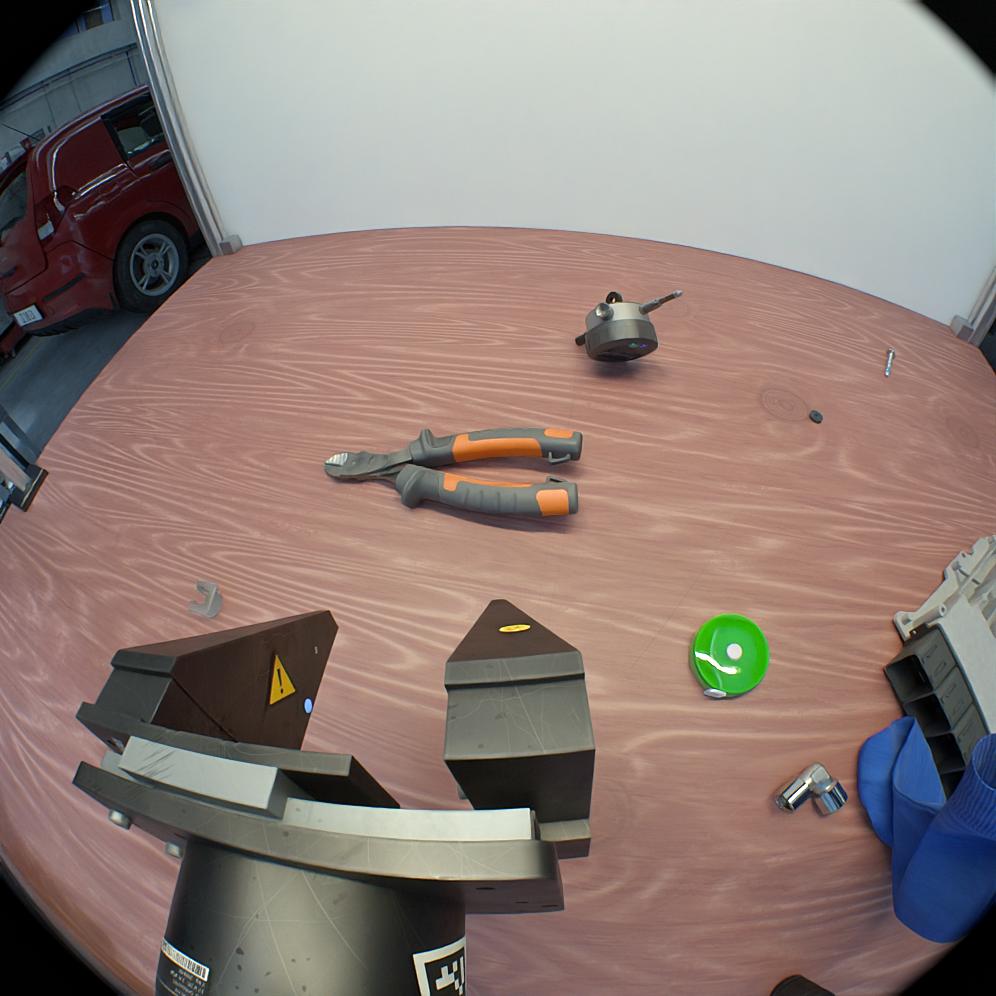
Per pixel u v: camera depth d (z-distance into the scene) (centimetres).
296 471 33.3
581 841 8.4
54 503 33.4
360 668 24.6
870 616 23.8
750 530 28.4
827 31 21.8
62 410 166.7
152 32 26.4
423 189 53.1
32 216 109.1
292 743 12.2
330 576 28.1
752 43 27.2
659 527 29.0
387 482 32.2
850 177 35.8
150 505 32.3
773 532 28.1
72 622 25.7
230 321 48.3
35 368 208.1
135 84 255.6
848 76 25.3
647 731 21.8
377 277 50.1
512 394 36.6
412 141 47.0
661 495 30.4
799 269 49.3
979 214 29.1
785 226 45.1
